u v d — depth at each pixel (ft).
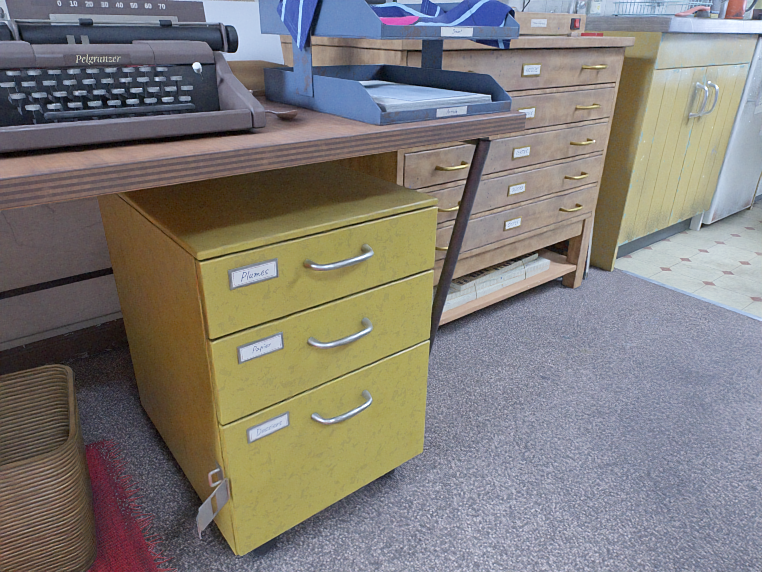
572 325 5.769
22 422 3.353
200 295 2.273
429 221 2.911
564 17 5.467
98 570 3.105
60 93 1.867
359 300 2.791
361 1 2.279
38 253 4.574
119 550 3.224
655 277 6.908
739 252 7.731
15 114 1.967
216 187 3.008
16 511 2.691
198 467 3.126
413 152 4.267
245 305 2.376
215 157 1.898
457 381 4.828
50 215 4.533
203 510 2.516
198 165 1.871
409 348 3.185
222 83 2.299
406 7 2.978
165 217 2.534
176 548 3.255
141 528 3.372
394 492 3.670
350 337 2.684
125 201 2.886
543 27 5.310
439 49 3.157
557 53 4.889
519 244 5.599
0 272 4.450
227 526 2.937
